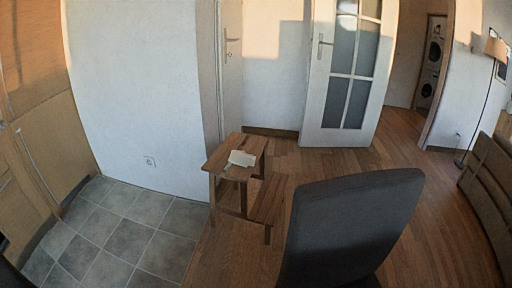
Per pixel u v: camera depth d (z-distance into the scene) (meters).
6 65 0.477
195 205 1.332
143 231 1.092
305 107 1.779
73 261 0.754
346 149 1.958
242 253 1.022
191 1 0.736
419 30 2.388
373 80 1.609
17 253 0.470
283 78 1.872
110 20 0.816
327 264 0.389
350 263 0.402
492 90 1.178
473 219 0.857
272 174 1.278
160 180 1.350
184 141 1.123
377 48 1.469
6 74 0.493
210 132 1.185
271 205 1.068
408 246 0.905
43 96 0.841
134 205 1.274
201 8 0.815
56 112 0.979
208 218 1.240
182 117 1.044
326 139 1.945
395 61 2.807
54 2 0.697
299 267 0.384
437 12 1.890
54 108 0.956
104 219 1.113
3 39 0.392
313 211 0.334
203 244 1.063
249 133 2.229
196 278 0.865
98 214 1.139
